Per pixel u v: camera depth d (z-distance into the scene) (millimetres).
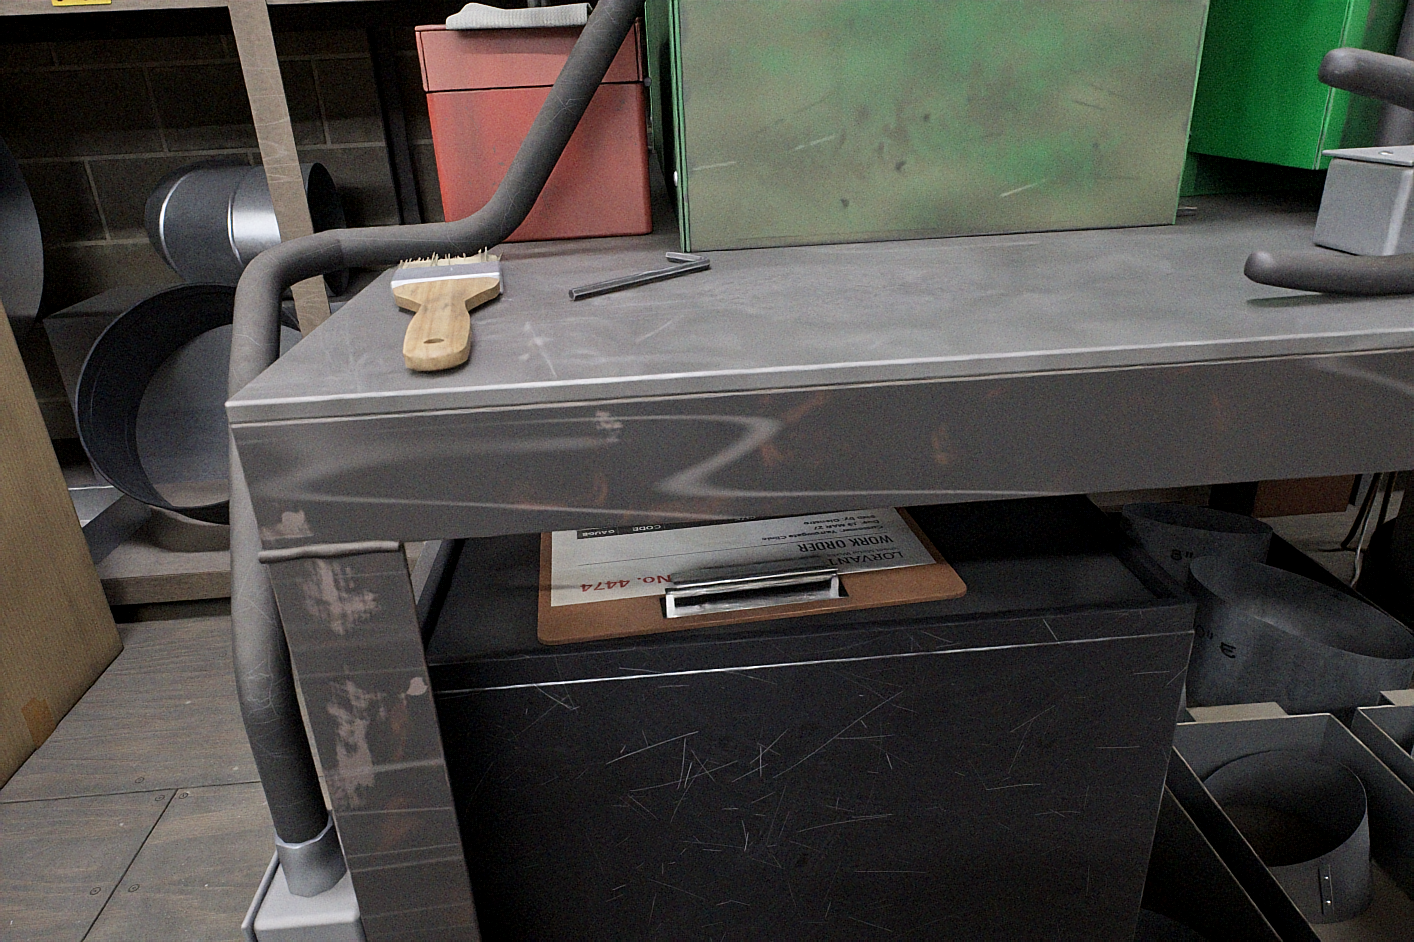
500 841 492
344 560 343
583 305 425
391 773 383
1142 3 500
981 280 438
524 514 341
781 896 524
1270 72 550
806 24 491
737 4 485
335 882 429
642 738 473
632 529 581
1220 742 996
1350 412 350
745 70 498
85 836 1165
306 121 2037
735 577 498
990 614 464
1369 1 485
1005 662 471
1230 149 592
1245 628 1094
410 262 491
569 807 487
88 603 1463
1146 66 513
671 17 486
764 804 496
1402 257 375
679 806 492
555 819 489
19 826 1186
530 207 531
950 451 344
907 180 528
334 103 2028
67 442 2196
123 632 1602
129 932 1029
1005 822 515
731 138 511
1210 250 480
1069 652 472
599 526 345
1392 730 1009
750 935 535
